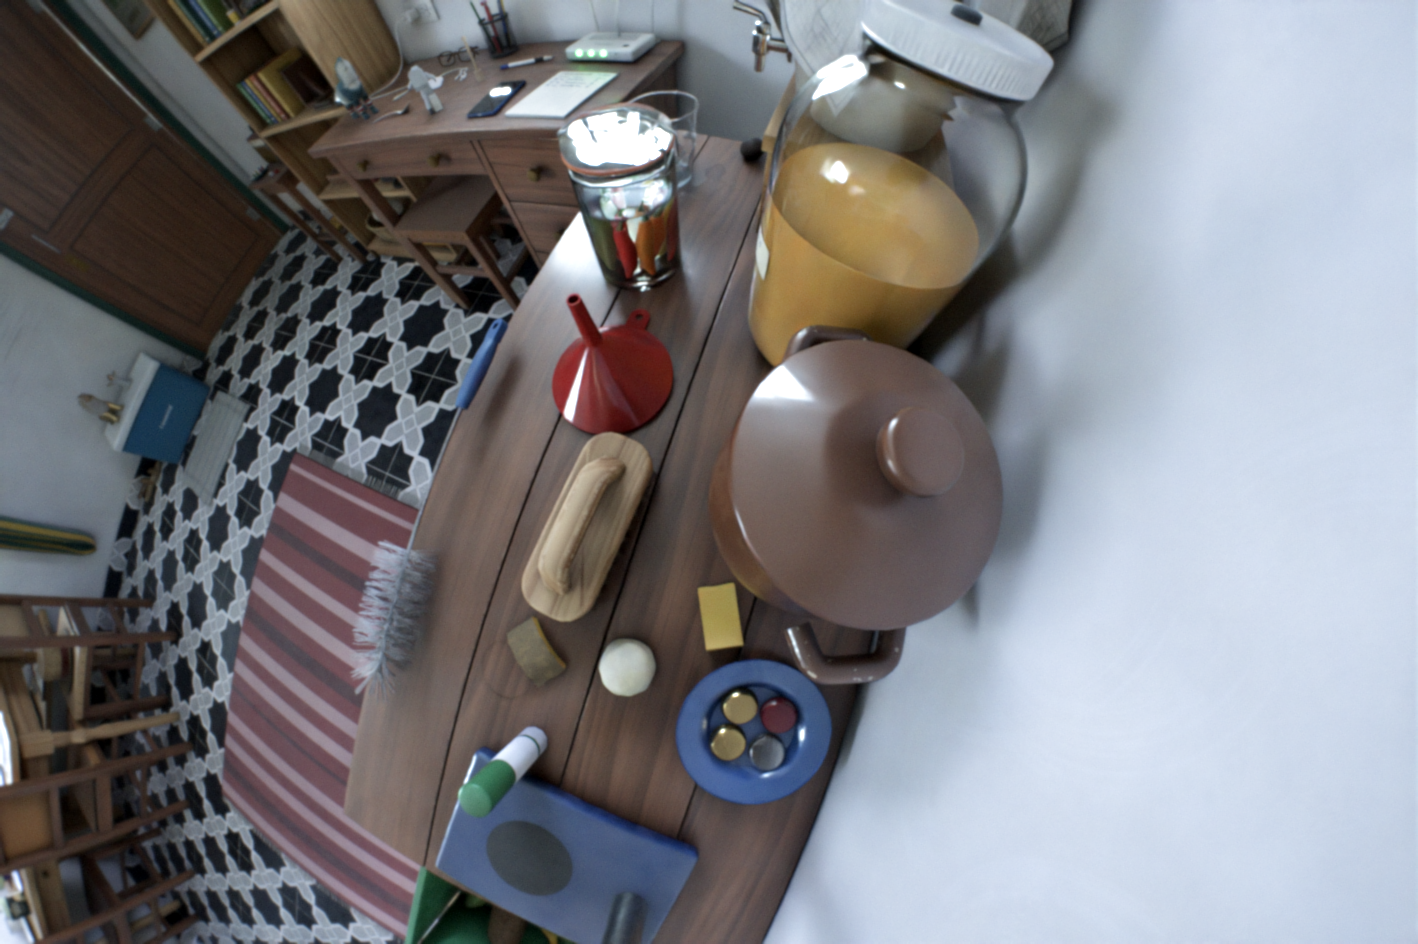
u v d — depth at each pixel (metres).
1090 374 0.137
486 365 0.315
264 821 0.682
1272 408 0.054
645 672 0.247
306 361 1.237
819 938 0.154
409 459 1.118
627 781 0.248
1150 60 0.080
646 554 0.301
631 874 0.208
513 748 0.219
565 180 0.646
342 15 0.445
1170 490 0.088
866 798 0.198
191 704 0.779
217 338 1.303
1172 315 0.093
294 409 1.171
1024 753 0.111
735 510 0.148
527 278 1.326
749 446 0.152
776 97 0.717
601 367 0.286
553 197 0.697
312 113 0.643
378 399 1.182
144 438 0.887
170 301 0.985
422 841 0.218
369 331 1.271
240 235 1.246
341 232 1.222
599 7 0.565
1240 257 0.062
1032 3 0.133
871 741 0.226
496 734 0.255
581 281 0.377
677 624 0.286
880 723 0.225
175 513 1.016
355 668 0.909
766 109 0.755
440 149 0.592
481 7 0.515
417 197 0.982
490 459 0.321
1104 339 0.130
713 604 0.283
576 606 0.244
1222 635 0.057
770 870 0.225
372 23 0.525
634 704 0.267
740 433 0.155
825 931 0.154
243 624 0.909
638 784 0.248
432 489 0.312
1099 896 0.051
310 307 1.325
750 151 0.421
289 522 1.034
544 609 0.243
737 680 0.260
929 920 0.101
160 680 0.779
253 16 0.307
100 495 0.771
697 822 0.239
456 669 0.269
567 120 0.511
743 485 0.148
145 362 0.864
